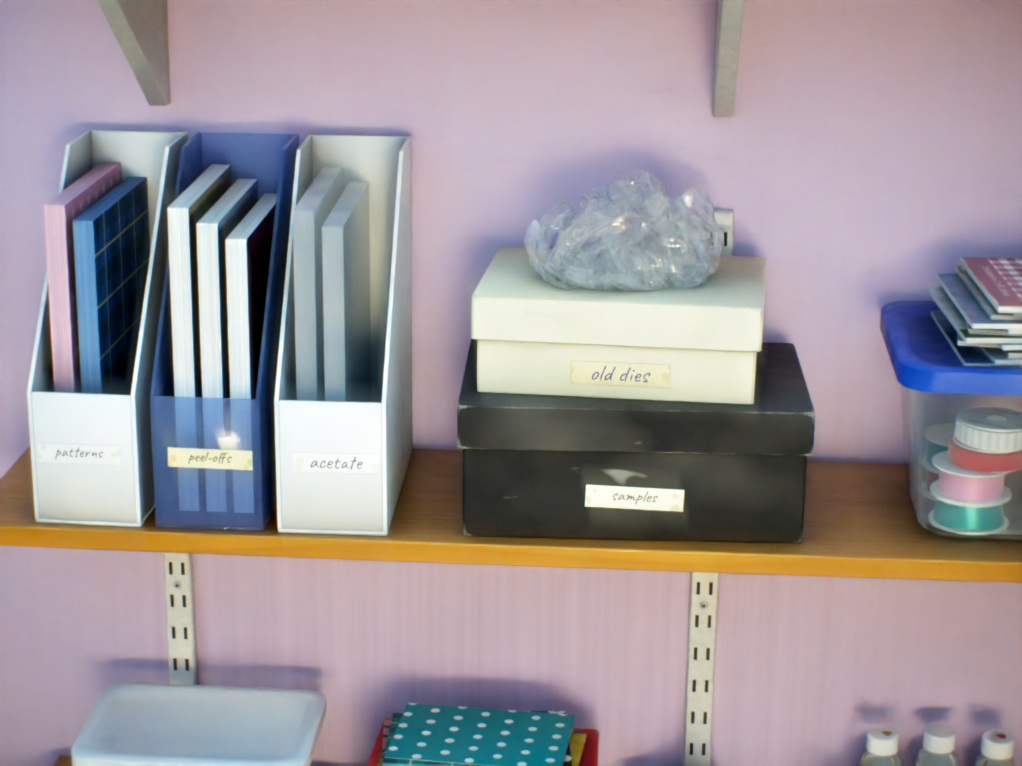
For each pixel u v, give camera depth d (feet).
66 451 5.478
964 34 5.718
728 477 5.411
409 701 6.446
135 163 5.900
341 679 6.440
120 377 5.704
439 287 6.045
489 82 5.857
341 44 5.855
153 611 6.419
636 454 5.403
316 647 6.414
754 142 5.852
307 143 5.763
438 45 5.836
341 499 5.461
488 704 6.429
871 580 6.215
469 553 5.451
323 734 6.502
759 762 6.420
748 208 5.909
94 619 6.443
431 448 6.193
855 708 6.343
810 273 5.951
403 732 6.021
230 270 5.399
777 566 5.399
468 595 6.325
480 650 6.376
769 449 5.370
